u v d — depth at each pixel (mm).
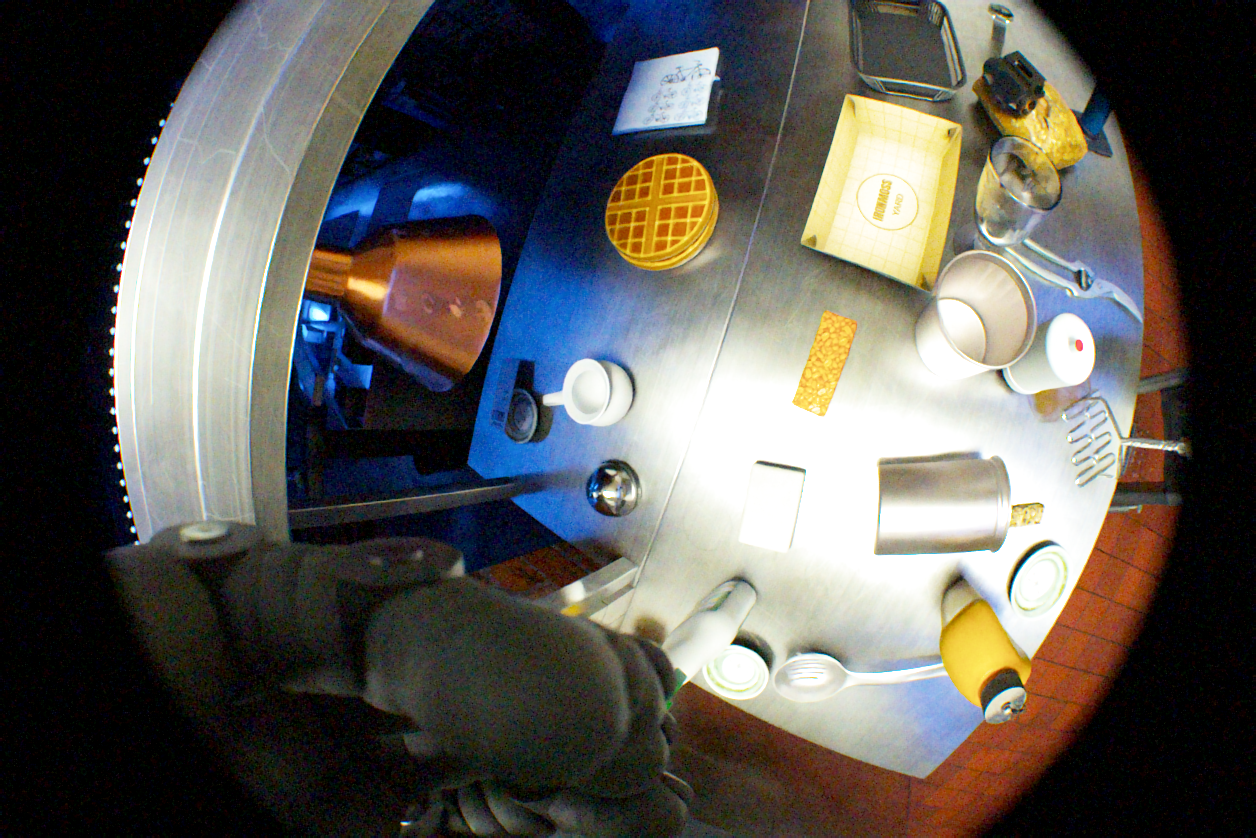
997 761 590
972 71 274
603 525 580
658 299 547
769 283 463
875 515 337
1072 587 214
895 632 348
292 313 188
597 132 630
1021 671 152
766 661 432
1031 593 247
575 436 615
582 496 604
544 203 688
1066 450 249
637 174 530
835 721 365
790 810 536
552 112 2111
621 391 510
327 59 78
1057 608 222
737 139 486
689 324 520
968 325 329
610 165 607
